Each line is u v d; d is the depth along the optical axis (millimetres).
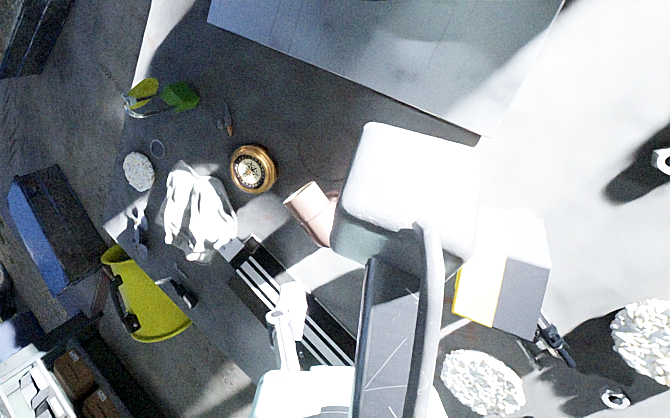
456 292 238
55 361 2116
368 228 57
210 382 1743
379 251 61
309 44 366
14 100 2965
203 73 488
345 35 338
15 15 1968
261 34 404
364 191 60
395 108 325
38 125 2697
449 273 53
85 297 2598
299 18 370
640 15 196
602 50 213
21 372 2151
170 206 508
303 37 370
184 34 502
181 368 1901
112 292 1443
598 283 222
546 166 243
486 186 275
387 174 61
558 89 234
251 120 444
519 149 256
